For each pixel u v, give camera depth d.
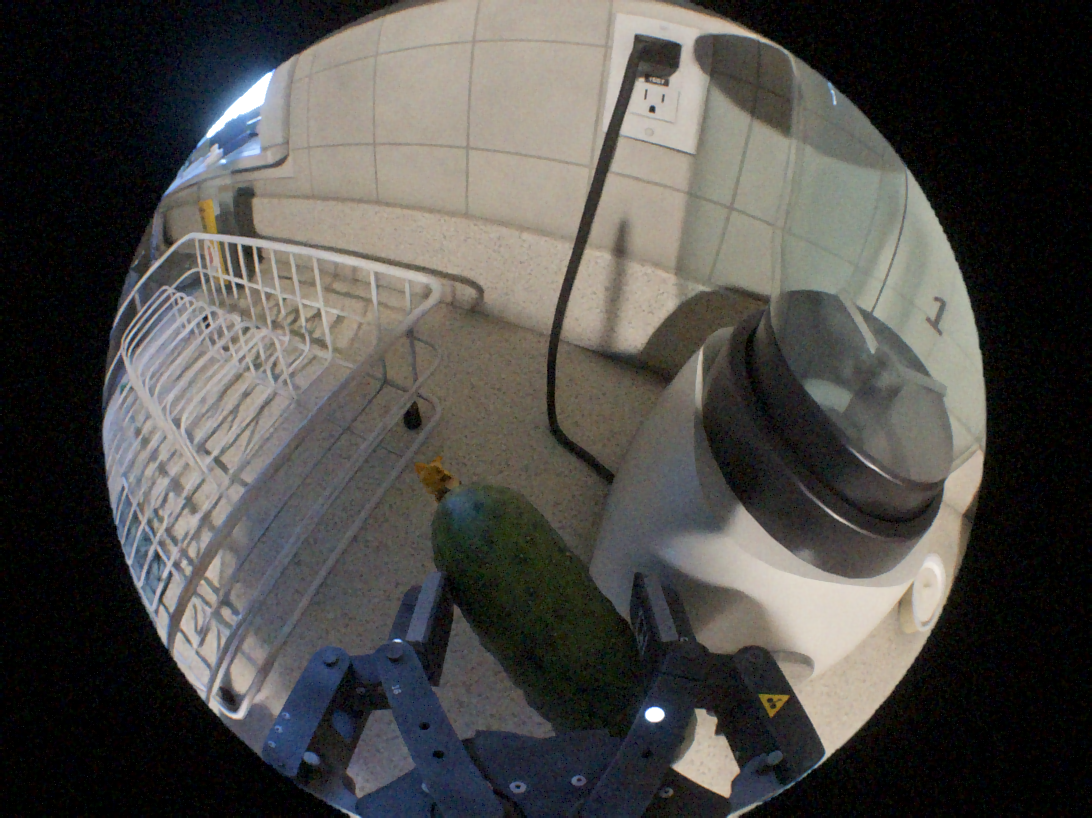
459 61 0.262
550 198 0.334
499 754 0.077
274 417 0.303
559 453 0.333
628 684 0.123
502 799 0.063
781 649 0.148
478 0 0.202
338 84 0.299
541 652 0.129
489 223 0.362
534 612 0.134
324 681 0.091
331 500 0.264
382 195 0.390
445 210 0.379
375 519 0.284
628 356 0.398
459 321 0.428
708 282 0.327
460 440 0.334
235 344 0.390
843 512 0.113
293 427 0.327
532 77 0.259
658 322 0.361
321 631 0.227
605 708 0.120
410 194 0.378
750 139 0.233
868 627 0.136
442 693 0.214
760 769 0.064
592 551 0.283
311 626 0.228
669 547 0.157
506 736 0.084
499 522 0.151
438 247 0.396
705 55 0.193
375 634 0.232
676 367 0.384
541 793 0.066
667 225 0.311
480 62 0.259
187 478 0.279
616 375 0.394
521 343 0.412
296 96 0.315
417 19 0.226
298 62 0.267
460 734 0.198
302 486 0.293
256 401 0.342
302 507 0.282
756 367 0.146
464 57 0.258
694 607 0.150
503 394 0.368
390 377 0.372
